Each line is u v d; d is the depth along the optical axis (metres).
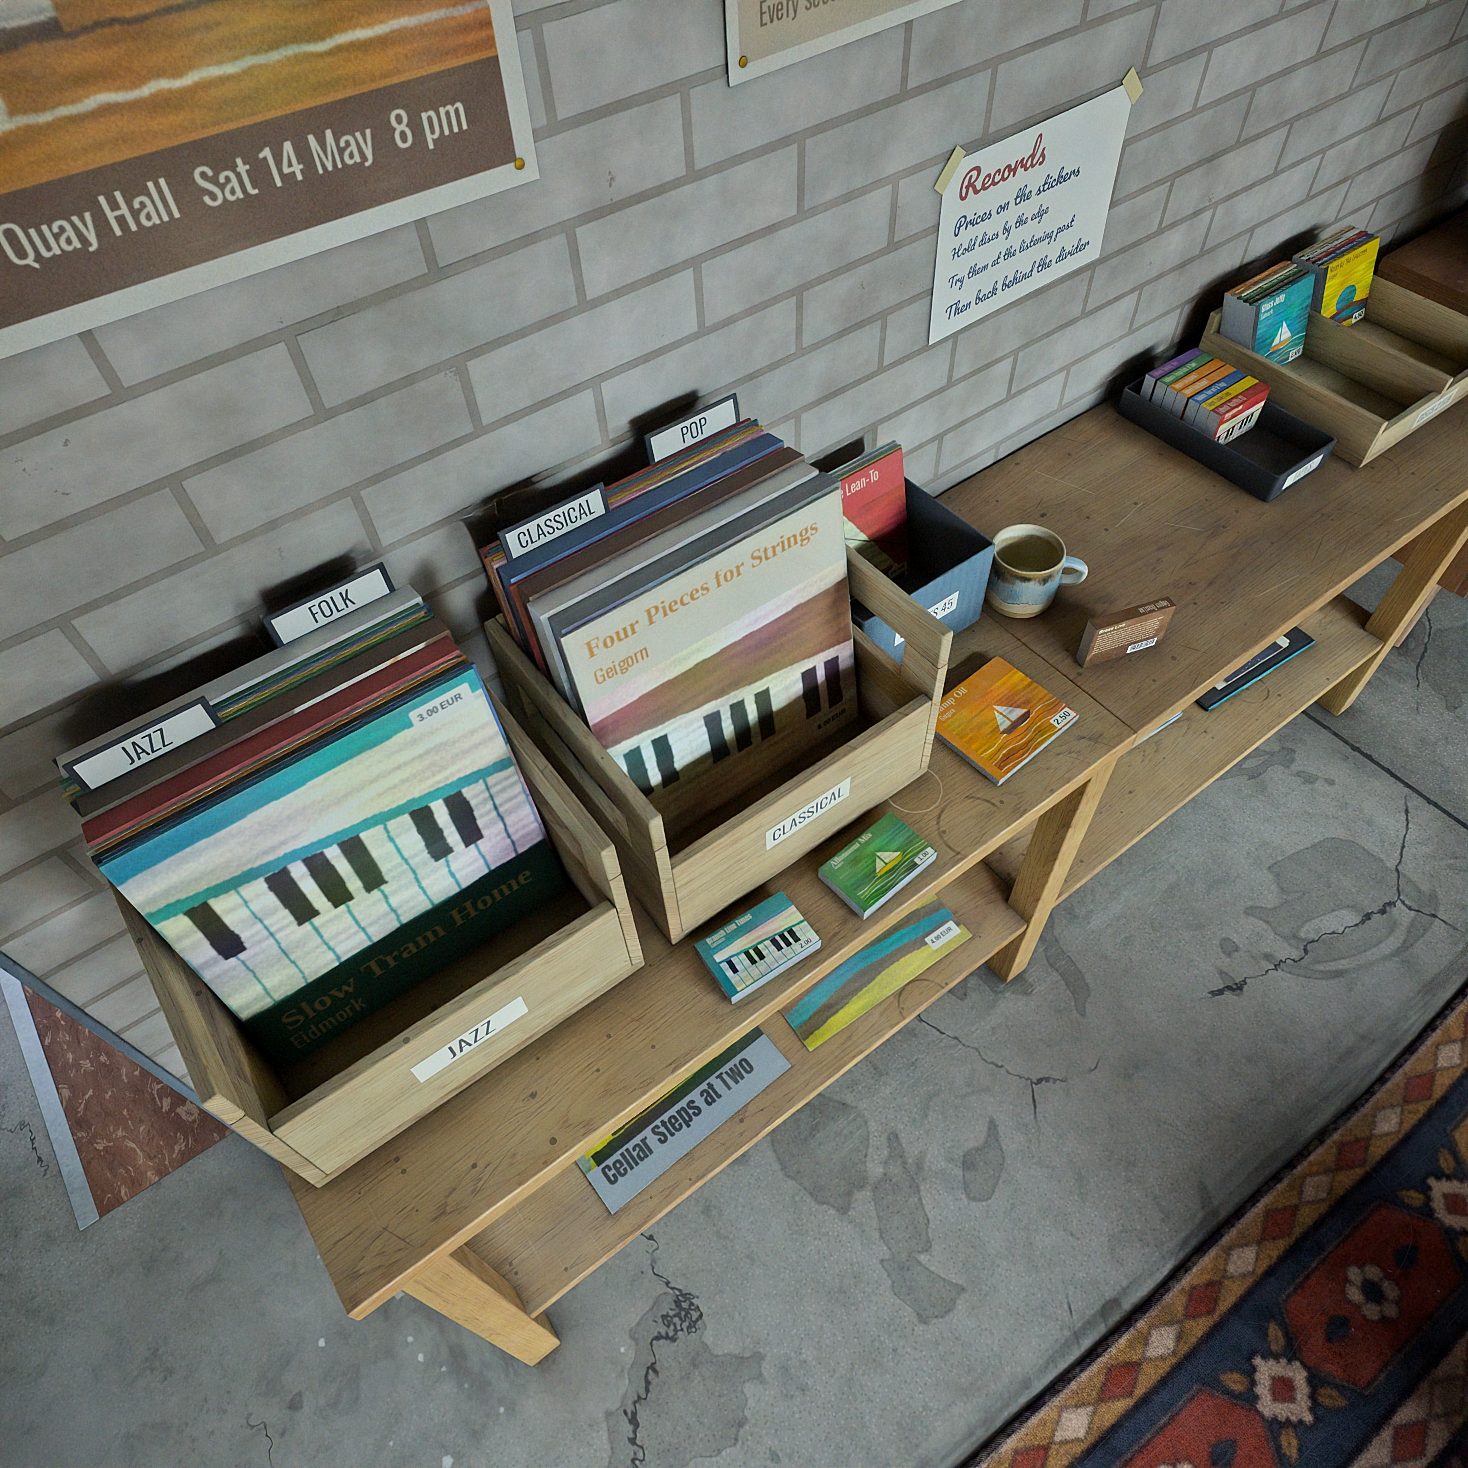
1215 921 1.844
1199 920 1.846
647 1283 1.528
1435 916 1.834
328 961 0.949
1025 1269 1.520
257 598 0.914
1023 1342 1.465
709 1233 1.566
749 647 1.039
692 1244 1.557
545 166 0.823
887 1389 1.437
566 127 0.814
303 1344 1.496
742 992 1.023
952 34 0.983
